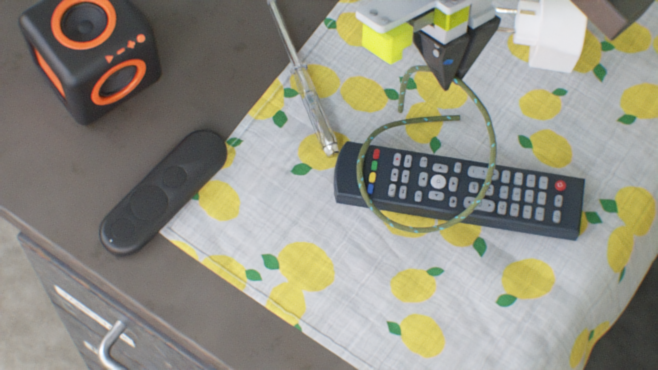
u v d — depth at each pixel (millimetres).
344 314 1094
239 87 1177
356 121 1163
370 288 1103
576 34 1124
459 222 1122
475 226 1127
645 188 1143
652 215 1148
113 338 1161
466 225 1127
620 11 863
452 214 1109
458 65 1006
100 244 1116
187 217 1126
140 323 1128
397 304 1098
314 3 1212
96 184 1137
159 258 1112
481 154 1153
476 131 1162
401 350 1083
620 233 1127
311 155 1150
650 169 1149
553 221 1105
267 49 1192
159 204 1115
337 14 1207
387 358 1080
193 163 1131
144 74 1144
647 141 1158
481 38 998
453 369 1077
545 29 1126
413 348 1084
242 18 1205
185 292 1101
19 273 1894
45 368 1839
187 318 1092
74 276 1144
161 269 1108
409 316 1094
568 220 1105
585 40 1201
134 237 1103
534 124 1166
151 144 1153
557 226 1103
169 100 1171
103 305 1155
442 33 968
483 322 1093
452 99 1175
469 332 1090
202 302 1097
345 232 1123
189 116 1165
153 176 1126
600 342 1869
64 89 1099
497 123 1166
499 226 1116
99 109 1140
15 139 1153
